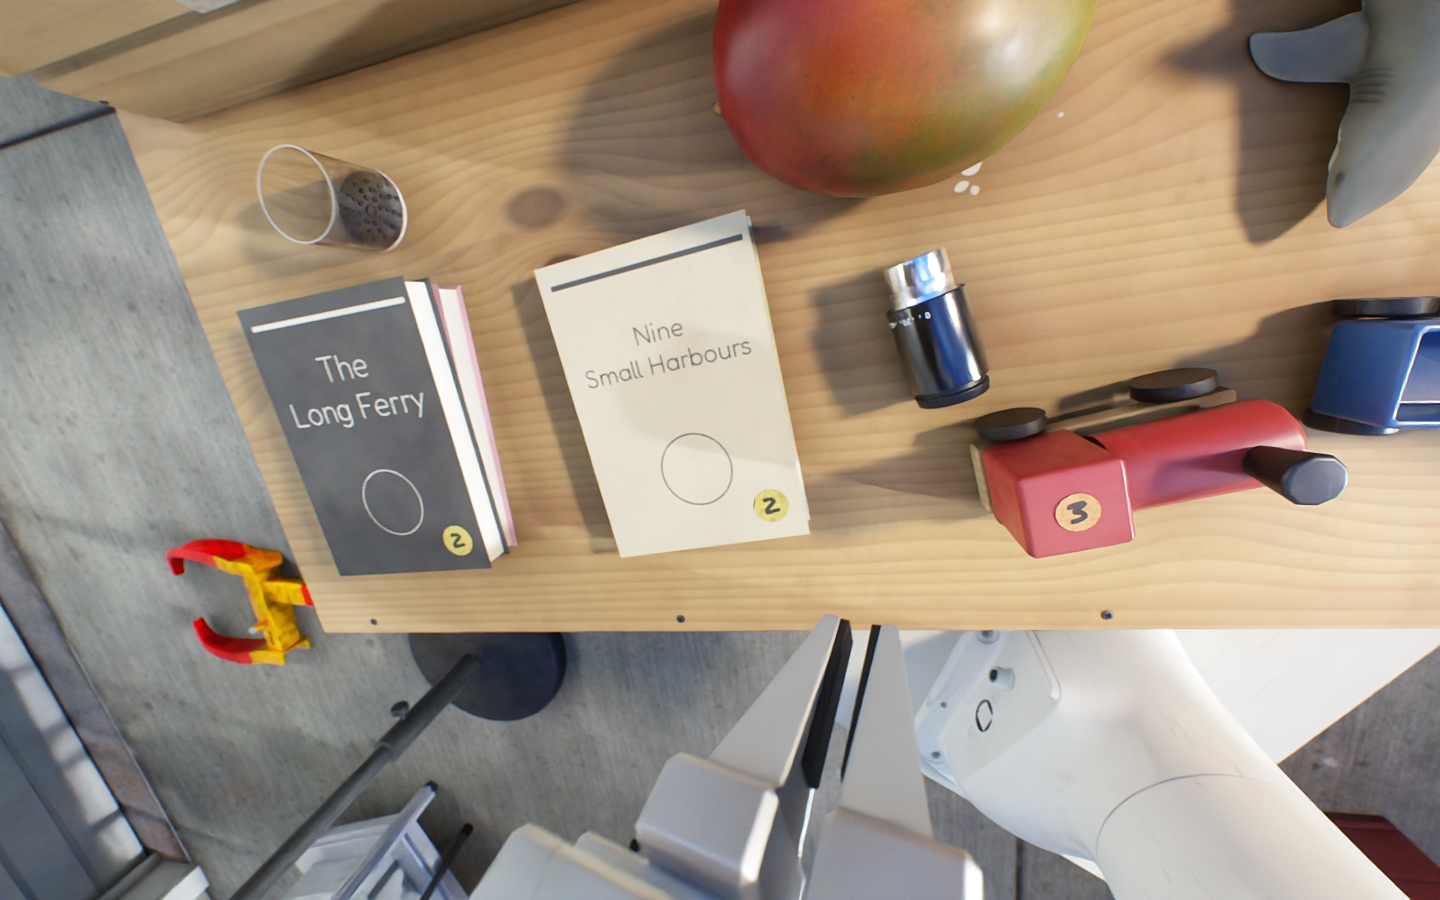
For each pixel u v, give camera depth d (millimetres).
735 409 287
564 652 1338
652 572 353
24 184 1256
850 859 56
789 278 281
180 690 1729
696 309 275
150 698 1776
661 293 276
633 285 278
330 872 1531
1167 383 239
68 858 1868
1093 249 250
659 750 1391
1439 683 964
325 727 1637
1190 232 241
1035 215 250
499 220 302
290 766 1733
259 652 1470
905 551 313
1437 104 188
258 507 1417
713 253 265
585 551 358
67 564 1651
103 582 1642
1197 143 231
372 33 262
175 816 1967
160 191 341
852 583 326
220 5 227
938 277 235
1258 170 229
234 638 1584
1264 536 272
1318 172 226
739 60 186
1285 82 219
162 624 1646
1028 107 184
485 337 326
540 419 335
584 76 271
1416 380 225
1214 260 242
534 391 330
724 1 187
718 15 192
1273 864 208
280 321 305
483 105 285
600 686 1365
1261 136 226
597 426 307
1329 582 272
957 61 164
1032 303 262
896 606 325
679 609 357
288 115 309
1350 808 1067
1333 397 227
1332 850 212
